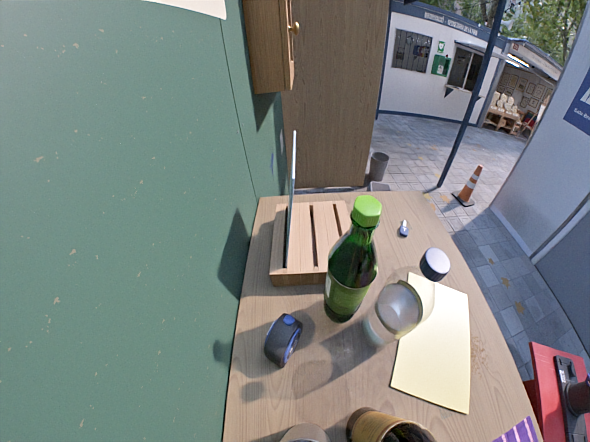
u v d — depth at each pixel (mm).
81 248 68
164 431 99
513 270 1153
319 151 1720
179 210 173
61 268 55
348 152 1732
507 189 1460
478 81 1166
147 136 123
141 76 106
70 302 57
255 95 499
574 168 716
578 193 701
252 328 291
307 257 335
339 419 197
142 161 120
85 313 65
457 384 197
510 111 3721
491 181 2145
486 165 2501
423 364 229
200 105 208
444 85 3577
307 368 247
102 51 67
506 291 1044
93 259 75
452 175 2221
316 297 328
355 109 1450
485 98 3603
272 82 466
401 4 2536
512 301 978
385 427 110
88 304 68
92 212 76
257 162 532
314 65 1213
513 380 174
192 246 195
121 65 85
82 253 68
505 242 1371
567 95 657
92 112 70
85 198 71
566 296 778
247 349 267
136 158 113
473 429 151
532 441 104
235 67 324
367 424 139
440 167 2372
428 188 2003
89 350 62
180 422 121
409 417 185
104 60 70
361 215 141
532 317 851
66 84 50
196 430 139
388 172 2242
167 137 150
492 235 1449
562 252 853
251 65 429
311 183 1969
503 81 4995
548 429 118
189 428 129
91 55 60
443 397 190
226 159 304
